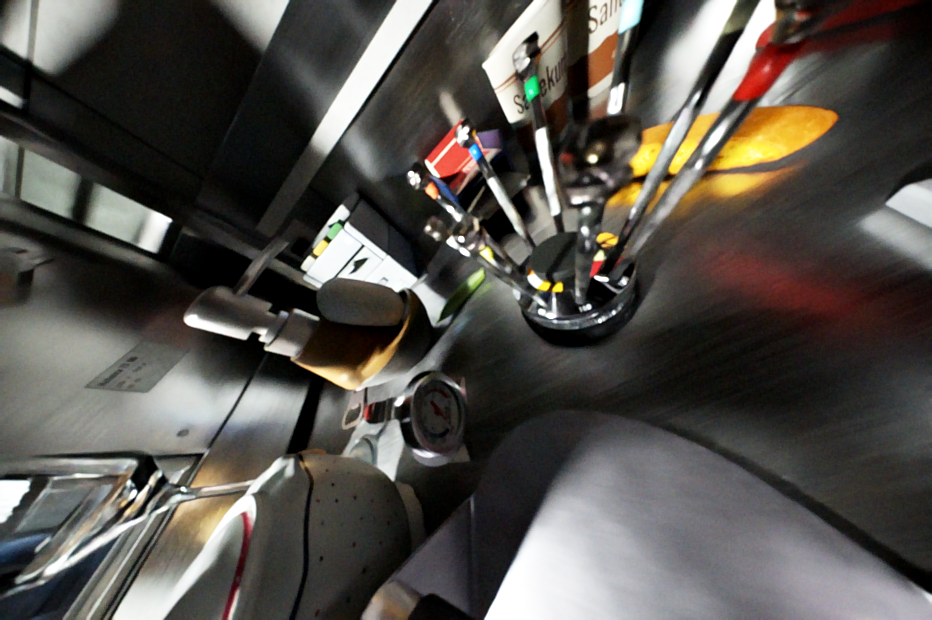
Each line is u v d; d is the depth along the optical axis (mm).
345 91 264
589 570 79
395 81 277
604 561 78
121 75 233
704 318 95
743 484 68
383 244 280
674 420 85
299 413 324
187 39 229
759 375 78
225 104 267
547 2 166
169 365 246
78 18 206
